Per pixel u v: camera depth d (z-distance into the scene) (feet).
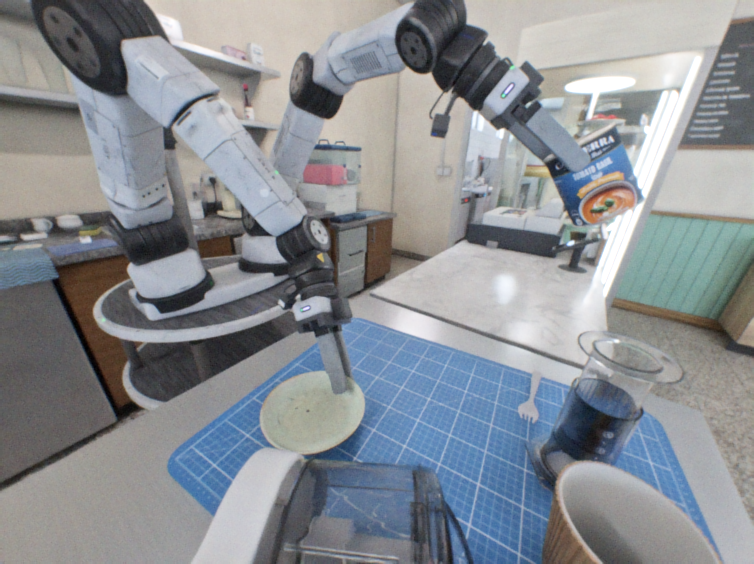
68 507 1.021
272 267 2.789
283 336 3.336
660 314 8.706
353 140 10.038
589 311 2.586
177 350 3.029
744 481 4.132
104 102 1.259
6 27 3.930
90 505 1.030
